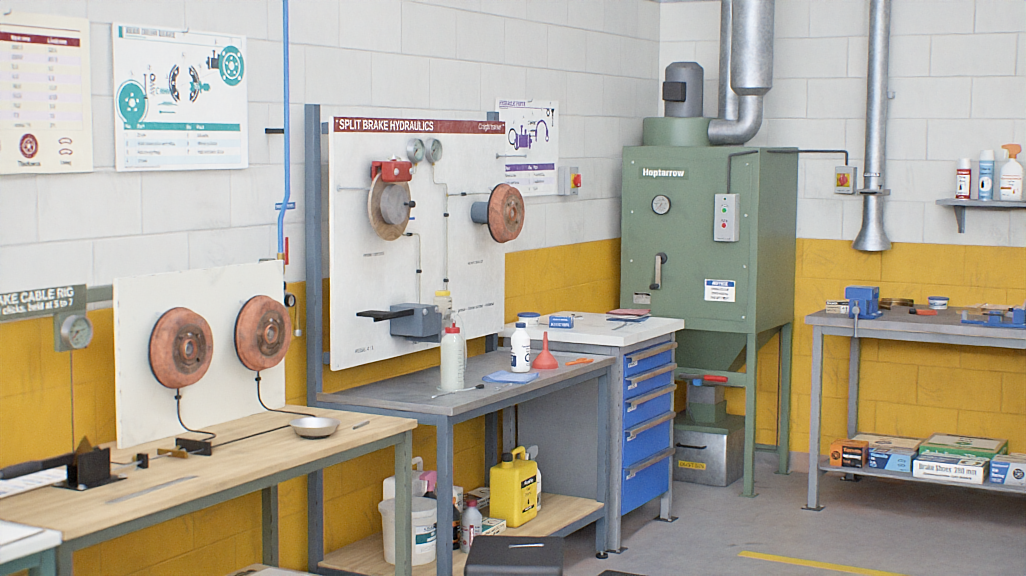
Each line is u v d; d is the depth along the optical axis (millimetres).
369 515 5377
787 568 5722
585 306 6939
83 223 4015
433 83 5600
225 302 4358
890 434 7168
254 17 4619
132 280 4000
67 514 3309
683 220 6896
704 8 7423
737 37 6774
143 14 4175
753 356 6797
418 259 5332
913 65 6951
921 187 6986
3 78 3720
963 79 6847
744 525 6355
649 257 6997
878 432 7196
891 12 6977
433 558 4991
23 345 3849
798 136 7251
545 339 5550
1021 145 6750
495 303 5873
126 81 4112
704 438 7081
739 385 6843
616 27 7068
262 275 4508
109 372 4138
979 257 6887
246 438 4087
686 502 6750
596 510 5741
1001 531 6290
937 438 6825
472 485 6058
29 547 3011
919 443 6877
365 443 4211
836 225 7201
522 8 6204
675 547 6004
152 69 4203
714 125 6907
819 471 6650
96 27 4015
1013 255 6812
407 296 5279
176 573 4443
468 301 5677
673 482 7141
